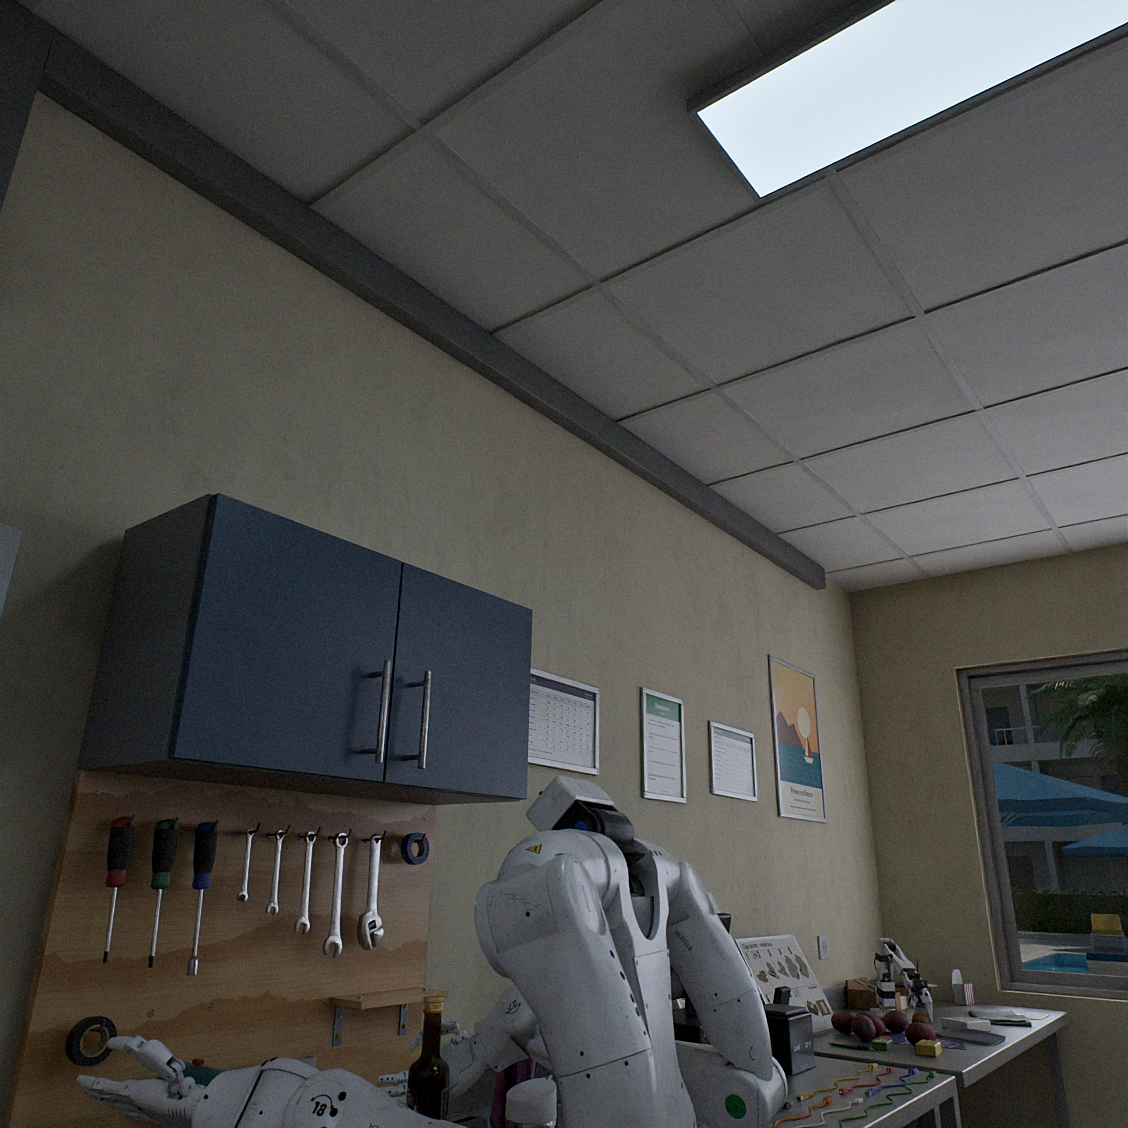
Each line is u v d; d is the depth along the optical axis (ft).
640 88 5.320
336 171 5.997
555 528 8.198
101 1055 4.036
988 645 12.952
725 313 7.423
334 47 5.074
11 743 4.234
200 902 4.544
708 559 10.616
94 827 4.335
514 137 5.692
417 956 5.766
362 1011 5.350
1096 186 5.998
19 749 4.256
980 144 5.675
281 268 6.170
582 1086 2.489
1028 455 9.775
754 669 11.037
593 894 2.899
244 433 5.651
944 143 5.673
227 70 5.255
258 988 4.848
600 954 2.671
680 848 8.831
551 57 5.130
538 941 2.679
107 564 4.776
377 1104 2.770
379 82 5.315
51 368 4.744
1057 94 5.306
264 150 5.834
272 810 5.133
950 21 4.774
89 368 4.913
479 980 6.332
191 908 4.640
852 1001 10.933
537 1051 4.273
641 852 3.757
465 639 5.492
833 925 11.413
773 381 8.422
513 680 5.782
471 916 6.393
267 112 5.541
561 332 7.726
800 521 11.696
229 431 5.564
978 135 5.607
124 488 4.938
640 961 3.260
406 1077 4.571
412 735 4.985
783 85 5.179
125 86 5.268
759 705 10.946
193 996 4.557
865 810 13.148
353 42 5.061
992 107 5.380
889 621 13.973
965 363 8.069
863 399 8.705
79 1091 4.057
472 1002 6.238
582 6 4.826
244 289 5.877
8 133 4.644
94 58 5.139
